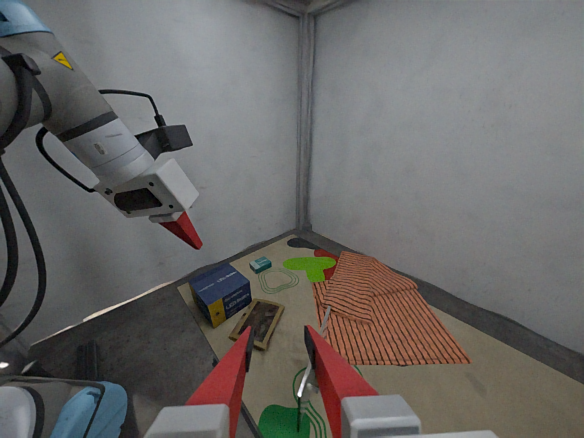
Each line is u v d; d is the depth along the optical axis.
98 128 0.212
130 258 0.589
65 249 0.494
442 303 0.599
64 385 0.219
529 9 0.382
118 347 0.490
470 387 0.409
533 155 0.432
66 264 0.504
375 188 0.712
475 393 0.400
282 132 0.797
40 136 0.235
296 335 0.512
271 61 0.671
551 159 0.416
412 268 0.698
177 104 0.544
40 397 0.190
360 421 0.065
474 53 0.447
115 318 0.564
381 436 0.064
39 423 0.177
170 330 0.529
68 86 0.190
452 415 0.370
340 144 0.763
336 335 0.507
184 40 0.506
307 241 0.916
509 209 0.482
